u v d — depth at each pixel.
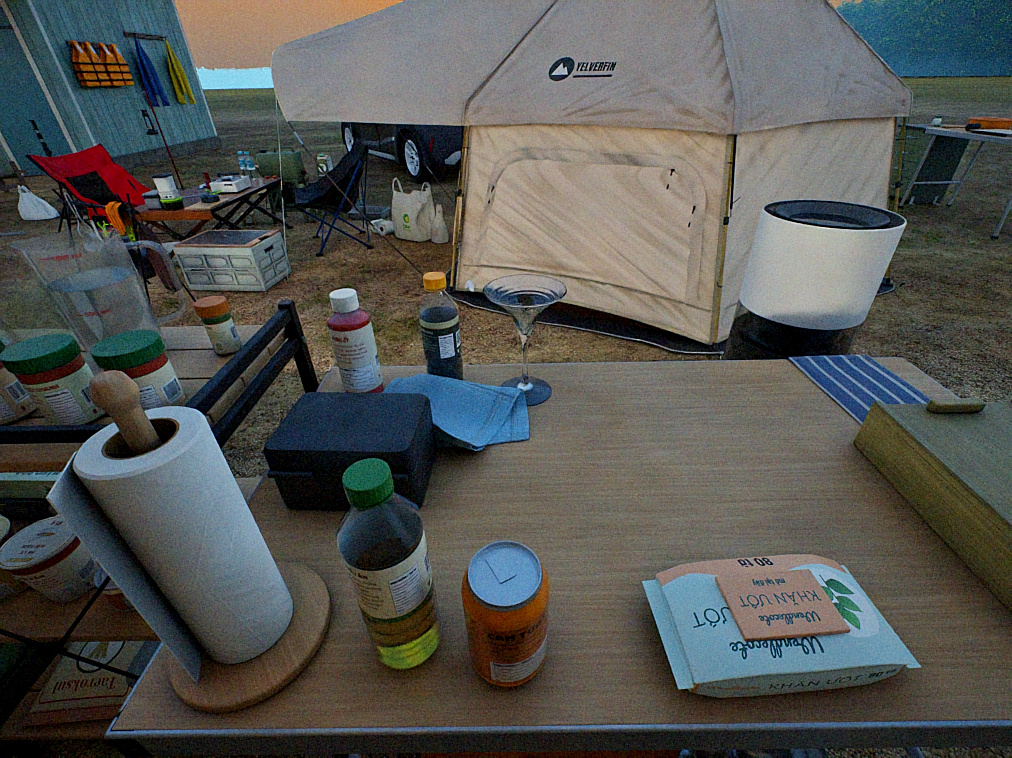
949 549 0.509
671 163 2.247
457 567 0.502
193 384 0.641
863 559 0.501
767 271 0.922
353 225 4.261
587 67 2.403
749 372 0.815
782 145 2.297
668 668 0.413
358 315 0.697
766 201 2.358
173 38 8.915
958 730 0.376
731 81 2.054
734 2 2.271
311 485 0.544
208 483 0.326
